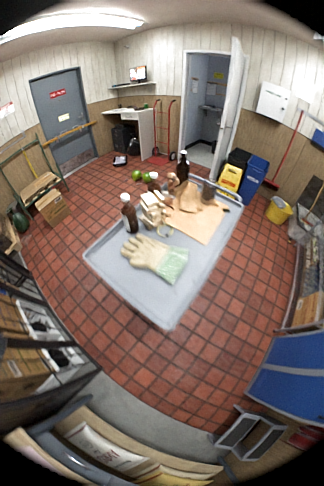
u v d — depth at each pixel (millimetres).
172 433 521
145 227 668
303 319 781
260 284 1301
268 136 1410
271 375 620
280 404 324
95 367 885
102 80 1665
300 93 674
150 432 528
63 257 1478
